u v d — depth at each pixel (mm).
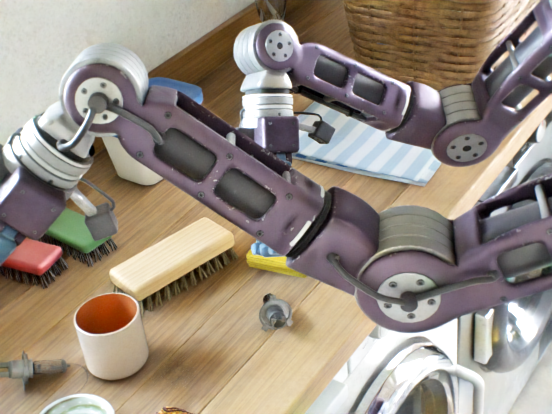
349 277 817
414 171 1476
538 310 2095
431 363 1535
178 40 1777
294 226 811
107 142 1519
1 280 1373
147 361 1200
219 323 1245
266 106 1180
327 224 809
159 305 1288
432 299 822
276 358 1179
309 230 815
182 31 1780
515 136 1546
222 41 1858
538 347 2305
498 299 820
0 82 1450
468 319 1787
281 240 819
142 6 1671
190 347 1213
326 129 1229
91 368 1169
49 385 1184
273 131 1162
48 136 789
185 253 1297
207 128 787
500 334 1834
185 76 1790
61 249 1360
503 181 1676
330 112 1638
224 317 1253
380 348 1461
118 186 1548
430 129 1286
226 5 1873
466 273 810
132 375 1182
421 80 1692
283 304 1217
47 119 780
